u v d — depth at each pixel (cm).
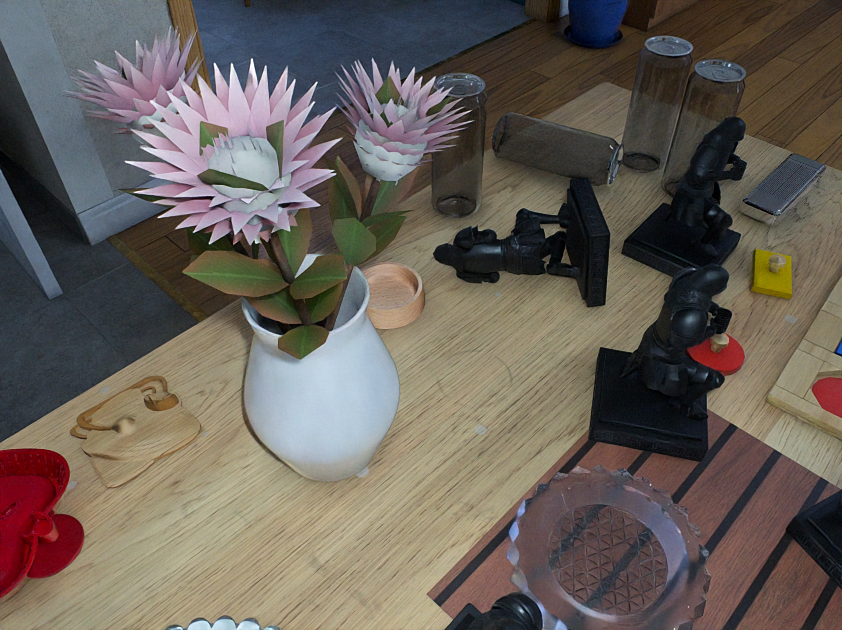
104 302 190.4
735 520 58.8
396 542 57.9
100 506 60.6
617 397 65.2
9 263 203.0
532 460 63.5
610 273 81.7
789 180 90.7
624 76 283.2
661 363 59.5
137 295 192.3
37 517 56.8
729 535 57.8
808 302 77.8
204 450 64.7
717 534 57.9
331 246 85.9
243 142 31.7
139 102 41.5
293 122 31.2
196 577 55.9
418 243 86.2
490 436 65.4
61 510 60.3
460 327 75.7
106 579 55.8
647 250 81.3
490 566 56.2
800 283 80.1
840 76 282.1
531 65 291.2
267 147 31.8
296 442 54.3
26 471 61.3
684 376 59.4
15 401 166.0
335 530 58.7
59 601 54.6
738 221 88.6
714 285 54.2
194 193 29.7
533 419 66.8
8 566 54.2
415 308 75.8
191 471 63.0
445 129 45.9
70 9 172.8
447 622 53.1
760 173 96.4
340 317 60.8
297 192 30.5
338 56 299.6
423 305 77.5
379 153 44.9
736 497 60.3
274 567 56.5
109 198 206.5
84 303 190.3
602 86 115.3
